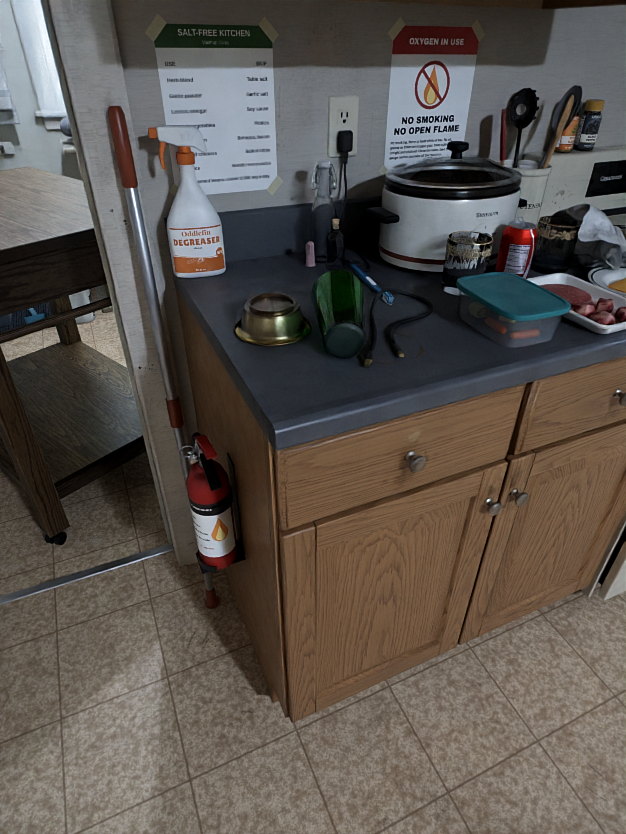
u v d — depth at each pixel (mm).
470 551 1050
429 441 810
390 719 1243
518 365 787
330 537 836
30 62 2683
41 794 1113
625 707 1270
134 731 1216
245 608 1337
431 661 1360
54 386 1999
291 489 740
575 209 1042
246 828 1068
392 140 1172
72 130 989
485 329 883
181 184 976
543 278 1024
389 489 833
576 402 922
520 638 1415
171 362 1218
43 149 2913
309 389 725
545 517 1108
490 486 952
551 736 1215
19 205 1502
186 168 959
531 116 1248
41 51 2683
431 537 963
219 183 1070
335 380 745
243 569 1203
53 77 2802
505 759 1175
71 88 882
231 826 1070
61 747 1187
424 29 1075
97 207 993
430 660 1362
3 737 1203
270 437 679
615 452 1091
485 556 1089
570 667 1350
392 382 742
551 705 1272
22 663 1347
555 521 1138
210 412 1104
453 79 1156
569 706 1270
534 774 1151
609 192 1422
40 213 1434
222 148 1037
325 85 1055
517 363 788
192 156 952
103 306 1479
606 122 1389
